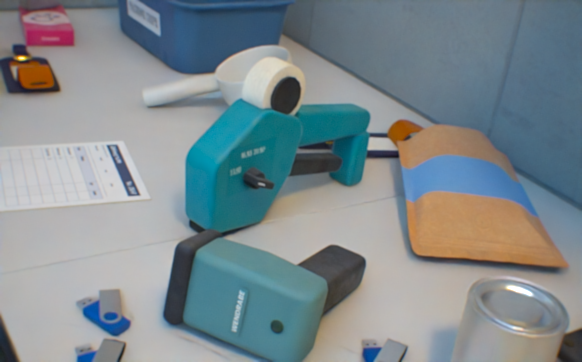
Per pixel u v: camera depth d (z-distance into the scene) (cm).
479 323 54.7
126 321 60.7
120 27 133.6
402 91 115.6
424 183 84.0
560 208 90.2
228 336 59.1
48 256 68.9
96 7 142.7
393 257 75.8
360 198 86.3
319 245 76.2
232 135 71.0
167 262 70.3
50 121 94.9
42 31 118.7
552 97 92.1
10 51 115.9
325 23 130.2
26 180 80.6
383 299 69.1
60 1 138.8
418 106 113.0
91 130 94.0
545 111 93.3
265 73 72.0
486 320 54.0
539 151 95.0
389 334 64.6
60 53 117.8
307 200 84.4
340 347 62.3
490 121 101.2
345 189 87.9
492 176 85.7
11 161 84.0
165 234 74.6
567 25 88.8
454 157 87.1
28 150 86.9
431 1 107.5
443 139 90.0
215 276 58.3
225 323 58.9
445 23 105.8
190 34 112.3
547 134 93.5
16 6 135.1
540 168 95.2
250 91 72.6
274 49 104.3
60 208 76.6
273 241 75.8
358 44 123.2
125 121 97.7
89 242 71.7
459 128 92.7
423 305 69.0
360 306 67.7
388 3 115.5
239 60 105.5
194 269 58.9
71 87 105.9
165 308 60.5
